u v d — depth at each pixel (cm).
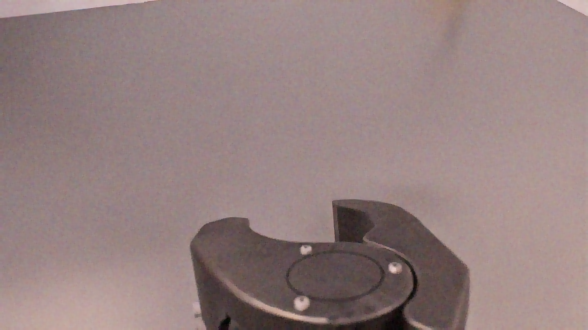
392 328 8.4
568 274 30.1
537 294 29.0
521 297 28.8
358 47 55.3
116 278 30.3
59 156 40.1
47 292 29.6
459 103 45.7
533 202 35.1
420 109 45.0
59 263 31.3
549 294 29.0
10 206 35.5
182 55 54.3
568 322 27.5
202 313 13.5
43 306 28.8
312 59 53.2
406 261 10.5
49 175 38.2
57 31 59.6
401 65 51.7
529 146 40.3
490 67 51.1
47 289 29.7
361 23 60.6
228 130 42.7
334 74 50.4
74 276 30.5
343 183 37.0
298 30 59.2
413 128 42.6
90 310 28.5
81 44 56.7
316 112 44.8
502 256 31.2
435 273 9.5
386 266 10.1
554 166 38.2
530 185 36.5
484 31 58.0
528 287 29.4
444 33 57.8
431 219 33.9
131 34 58.8
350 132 42.2
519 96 46.4
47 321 28.0
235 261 11.3
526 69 50.6
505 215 34.1
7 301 29.1
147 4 66.4
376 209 15.0
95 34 58.9
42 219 34.4
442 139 41.2
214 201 35.6
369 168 38.3
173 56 54.1
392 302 8.5
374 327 8.2
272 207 35.0
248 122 43.7
